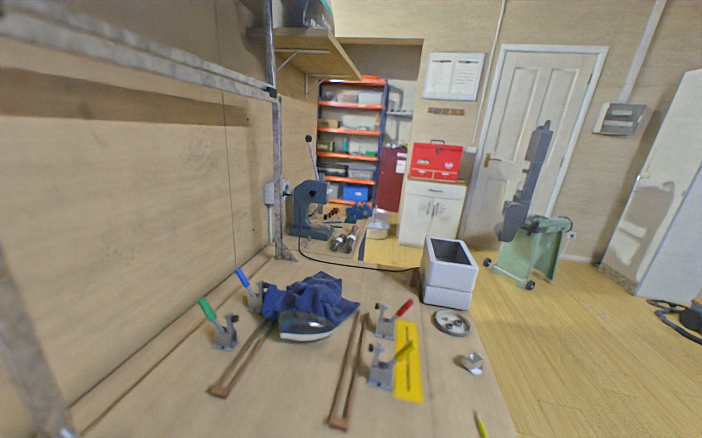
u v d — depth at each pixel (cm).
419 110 271.6
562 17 227.0
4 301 23.8
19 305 24.8
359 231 120.0
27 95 32.1
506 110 257.6
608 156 251.9
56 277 37.3
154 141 49.3
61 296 38.2
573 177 263.1
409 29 251.4
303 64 99.3
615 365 151.5
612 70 231.5
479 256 280.7
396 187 399.4
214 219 69.0
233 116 71.1
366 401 42.6
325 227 109.4
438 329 62.5
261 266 84.0
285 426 38.2
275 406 40.8
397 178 394.8
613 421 120.0
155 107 48.6
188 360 47.4
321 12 70.6
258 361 48.3
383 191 405.2
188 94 55.5
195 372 45.2
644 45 220.1
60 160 36.0
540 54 238.0
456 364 53.2
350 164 443.5
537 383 136.1
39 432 28.8
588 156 255.0
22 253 33.5
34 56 32.2
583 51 230.5
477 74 250.3
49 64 33.6
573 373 143.9
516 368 144.2
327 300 60.5
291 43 75.3
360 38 264.7
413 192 266.5
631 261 233.2
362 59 390.8
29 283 34.6
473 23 240.4
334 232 116.5
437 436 40.1
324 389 44.0
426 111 270.6
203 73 43.0
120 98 42.5
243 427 37.6
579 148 254.4
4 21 21.6
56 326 38.1
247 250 87.4
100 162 40.9
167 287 56.9
